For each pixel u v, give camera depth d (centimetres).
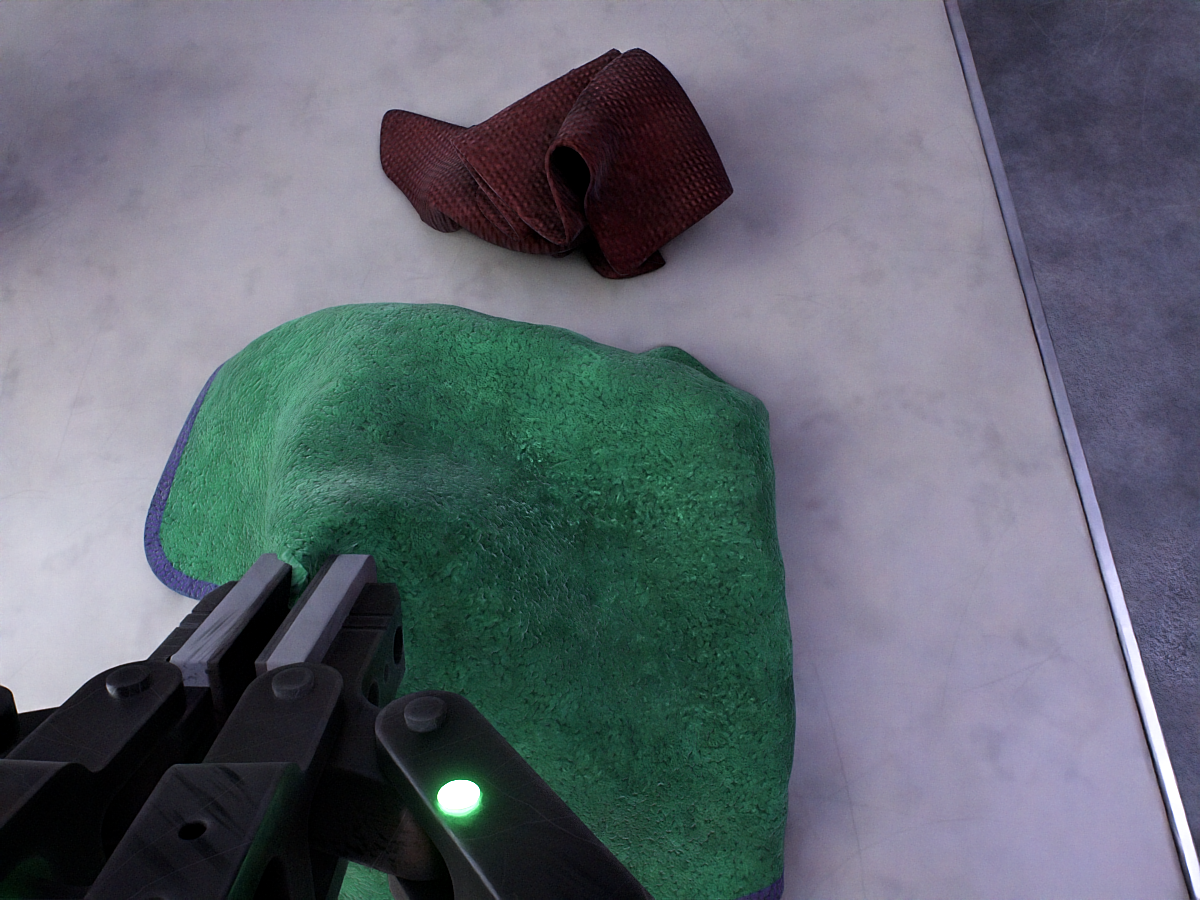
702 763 18.3
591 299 24.5
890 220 24.8
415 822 10.3
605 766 17.5
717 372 23.4
